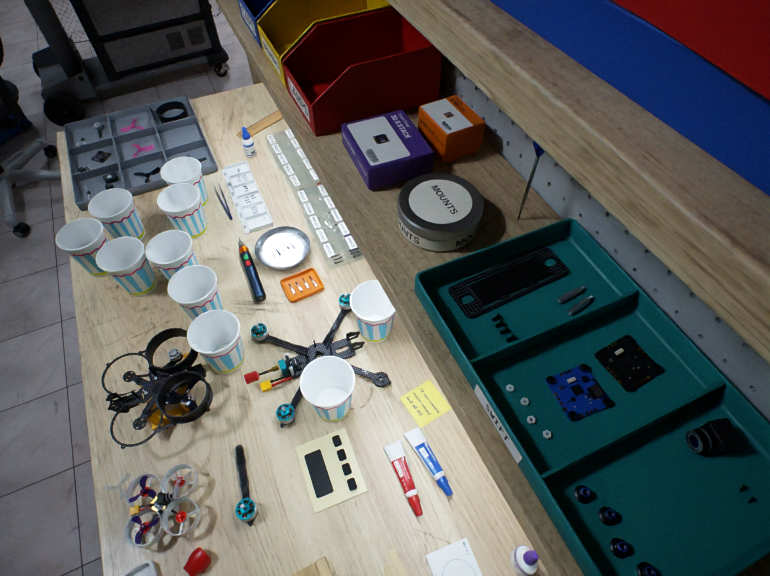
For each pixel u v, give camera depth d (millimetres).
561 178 472
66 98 2495
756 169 131
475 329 405
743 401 346
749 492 328
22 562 1385
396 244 465
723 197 130
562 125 159
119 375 797
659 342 398
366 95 553
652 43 144
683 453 343
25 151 2318
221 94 1288
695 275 132
